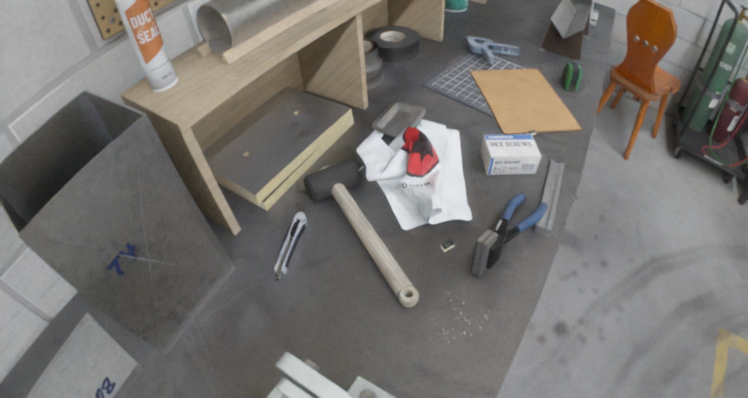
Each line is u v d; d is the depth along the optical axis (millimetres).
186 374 507
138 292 446
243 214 716
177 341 544
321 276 620
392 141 760
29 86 419
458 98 928
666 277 1437
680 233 1586
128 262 418
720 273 1403
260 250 659
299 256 648
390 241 661
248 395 489
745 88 1516
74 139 459
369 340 544
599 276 1485
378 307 579
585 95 940
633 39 1583
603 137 2087
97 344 530
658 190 1785
